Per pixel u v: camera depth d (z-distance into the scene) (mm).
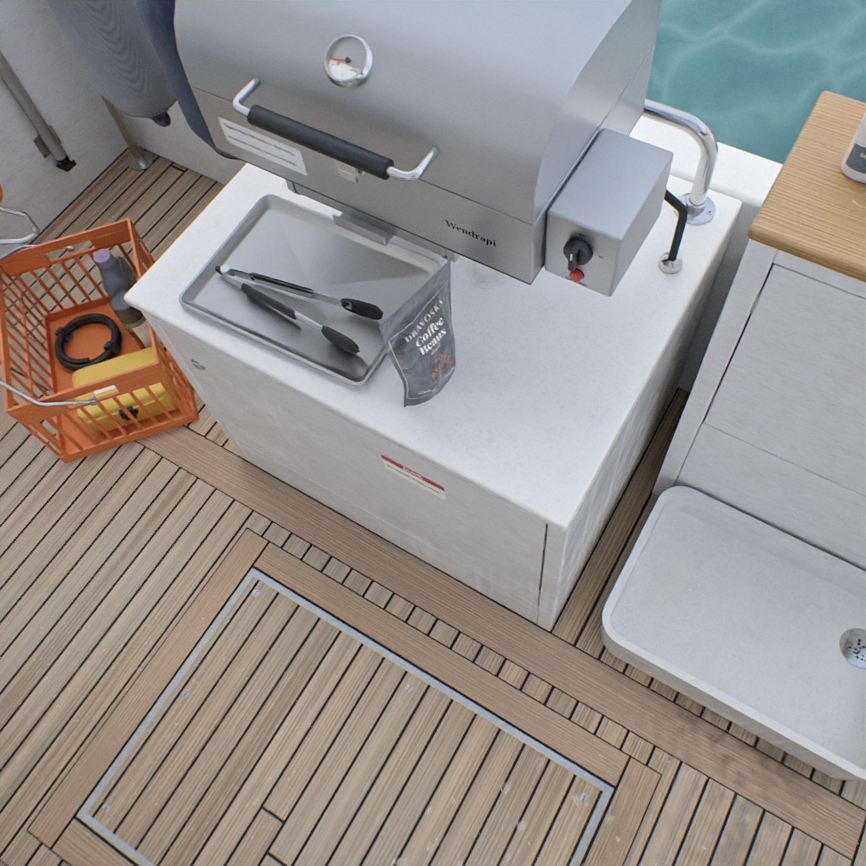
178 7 971
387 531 1641
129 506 1773
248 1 936
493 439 1120
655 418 1630
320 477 1578
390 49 879
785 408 1241
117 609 1663
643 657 1440
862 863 1376
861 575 1487
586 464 1094
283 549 1707
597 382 1154
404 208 1010
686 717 1503
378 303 1240
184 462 1817
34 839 1466
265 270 1284
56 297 2064
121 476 1809
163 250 2119
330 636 1612
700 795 1439
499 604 1625
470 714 1527
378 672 1573
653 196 950
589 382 1155
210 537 1728
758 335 1141
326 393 1171
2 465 1839
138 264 1781
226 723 1544
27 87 1960
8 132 1966
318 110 948
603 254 928
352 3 903
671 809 1431
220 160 2112
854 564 1507
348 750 1508
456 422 1136
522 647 1581
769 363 1176
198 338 1236
